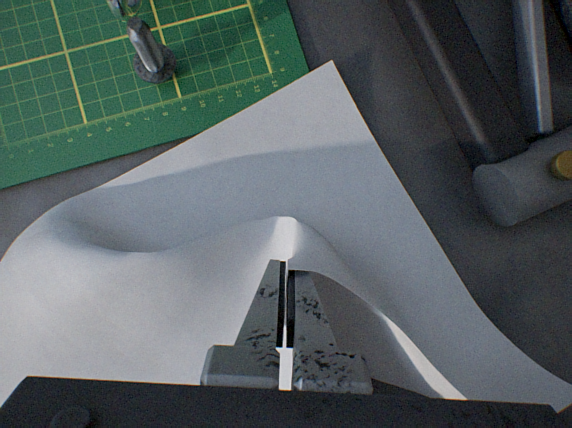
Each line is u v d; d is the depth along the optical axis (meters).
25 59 0.219
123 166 0.219
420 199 0.227
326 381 0.085
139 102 0.220
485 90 0.208
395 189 0.226
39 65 0.219
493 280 0.225
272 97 0.223
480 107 0.207
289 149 0.224
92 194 0.215
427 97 0.233
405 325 0.215
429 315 0.217
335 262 0.147
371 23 0.235
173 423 0.068
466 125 0.210
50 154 0.215
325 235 0.221
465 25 0.213
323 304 0.195
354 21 0.235
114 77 0.221
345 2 0.236
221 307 0.203
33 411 0.069
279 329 0.117
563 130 0.213
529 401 0.180
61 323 0.187
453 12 0.213
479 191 0.223
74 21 0.223
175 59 0.212
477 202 0.229
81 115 0.218
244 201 0.220
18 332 0.191
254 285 0.205
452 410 0.073
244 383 0.085
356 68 0.232
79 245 0.180
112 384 0.075
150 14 0.226
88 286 0.176
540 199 0.198
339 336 0.191
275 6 0.230
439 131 0.231
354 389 0.085
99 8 0.224
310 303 0.118
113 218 0.213
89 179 0.217
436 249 0.224
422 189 0.227
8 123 0.215
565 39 0.242
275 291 0.124
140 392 0.074
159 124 0.220
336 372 0.088
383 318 0.151
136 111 0.220
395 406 0.074
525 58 0.223
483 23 0.240
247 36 0.228
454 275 0.223
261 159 0.222
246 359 0.090
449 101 0.216
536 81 0.215
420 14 0.213
